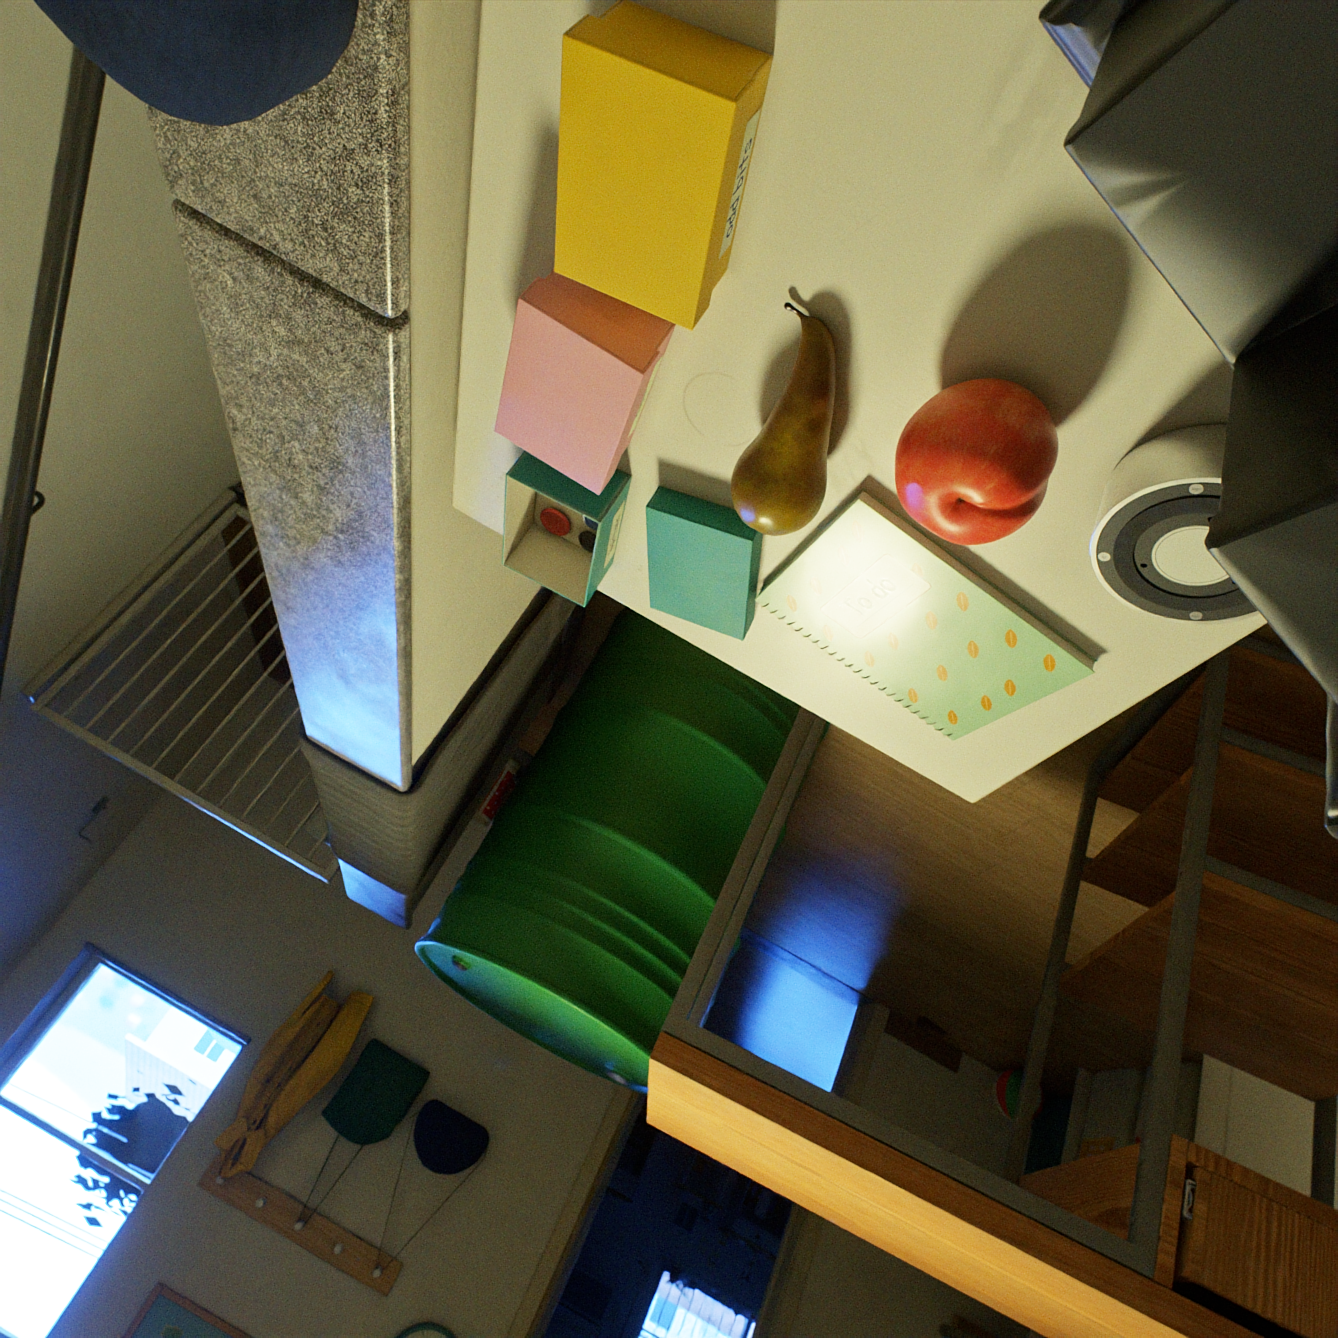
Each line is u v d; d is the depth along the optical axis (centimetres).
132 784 289.1
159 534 235.5
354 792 141.1
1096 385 45.7
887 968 309.6
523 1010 179.8
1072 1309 105.3
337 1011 292.1
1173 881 156.0
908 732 75.2
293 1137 276.4
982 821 214.6
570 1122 296.4
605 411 54.9
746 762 180.5
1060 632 59.3
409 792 132.0
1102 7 32.8
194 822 311.0
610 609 217.0
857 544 60.0
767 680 78.7
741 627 70.5
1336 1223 95.3
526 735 296.4
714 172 40.4
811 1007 378.7
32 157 150.5
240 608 296.7
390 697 105.2
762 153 44.3
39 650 214.7
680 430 60.8
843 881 273.2
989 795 205.3
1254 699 142.3
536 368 54.7
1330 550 24.3
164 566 239.5
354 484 73.1
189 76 38.9
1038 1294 107.7
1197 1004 140.4
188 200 56.4
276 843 213.9
